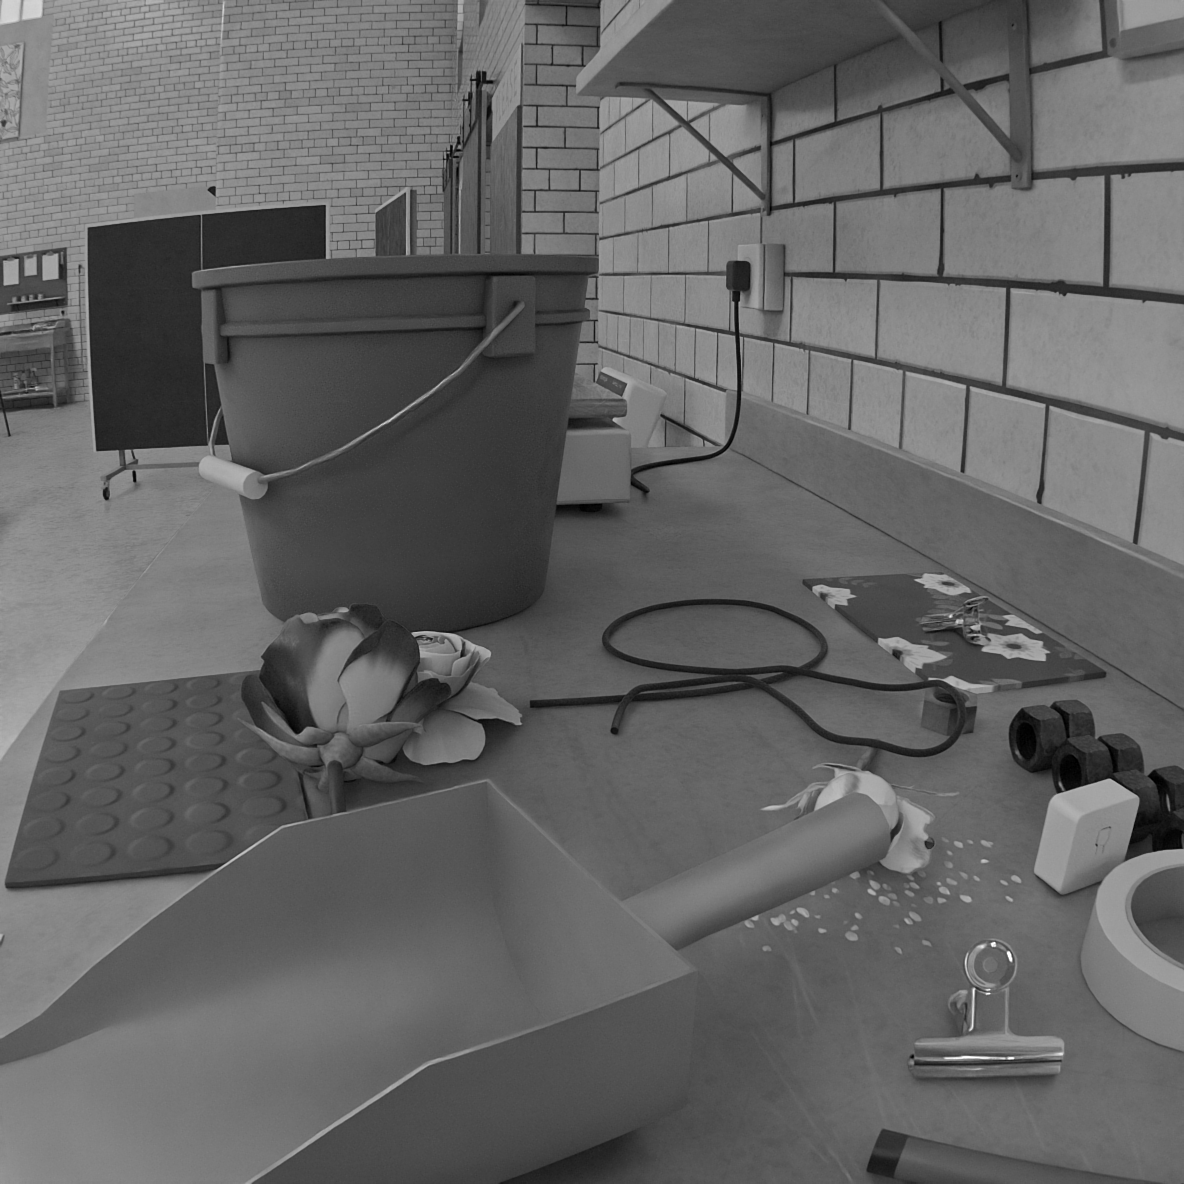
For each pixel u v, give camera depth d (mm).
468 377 613
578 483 993
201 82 10031
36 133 9750
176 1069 269
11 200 9916
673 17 852
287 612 682
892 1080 280
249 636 665
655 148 1811
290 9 8638
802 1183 241
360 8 8776
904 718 547
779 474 1225
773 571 826
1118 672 604
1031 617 713
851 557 869
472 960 325
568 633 681
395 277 571
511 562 689
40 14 9466
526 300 604
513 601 705
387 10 8835
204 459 680
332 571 648
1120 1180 210
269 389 609
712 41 943
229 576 801
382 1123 193
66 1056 261
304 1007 295
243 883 286
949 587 771
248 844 407
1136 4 517
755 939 358
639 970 252
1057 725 470
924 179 865
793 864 311
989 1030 281
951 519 823
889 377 981
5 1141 227
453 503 641
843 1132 260
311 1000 297
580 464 988
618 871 404
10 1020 282
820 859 315
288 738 429
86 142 9934
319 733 416
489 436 637
